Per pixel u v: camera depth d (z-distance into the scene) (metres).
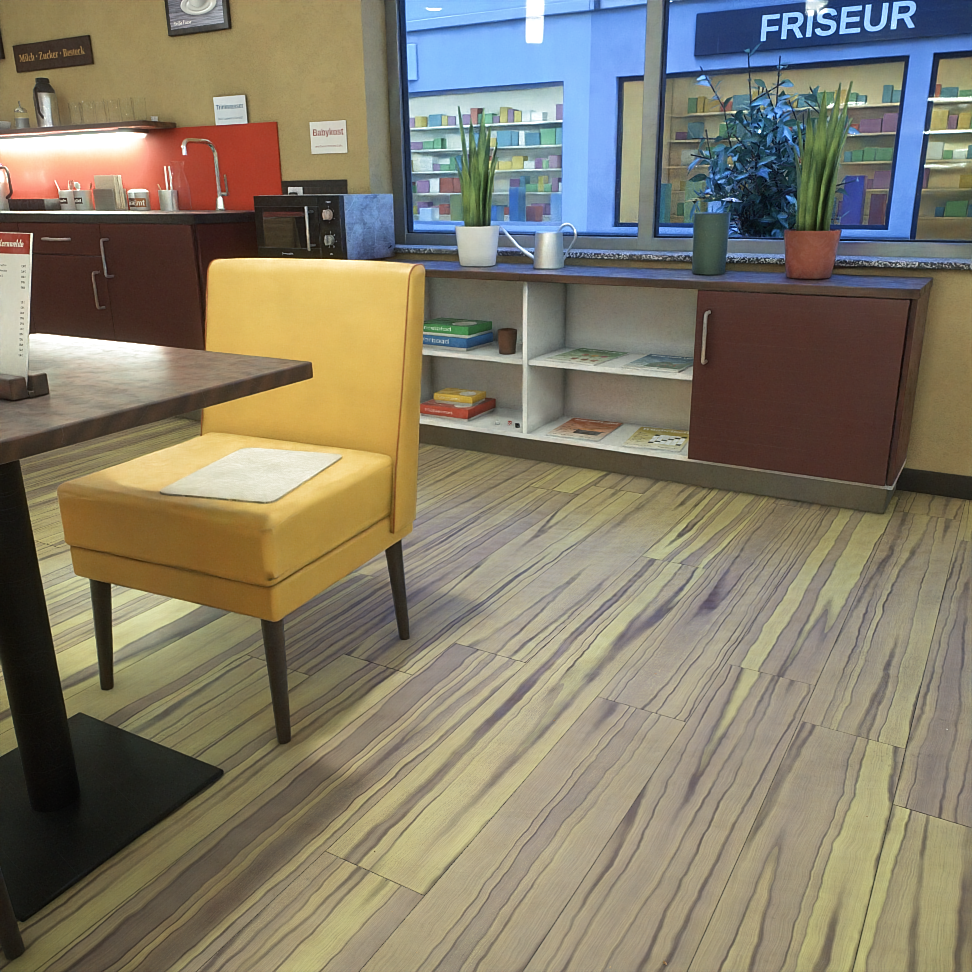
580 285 3.475
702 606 2.257
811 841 1.445
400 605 2.073
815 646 2.055
